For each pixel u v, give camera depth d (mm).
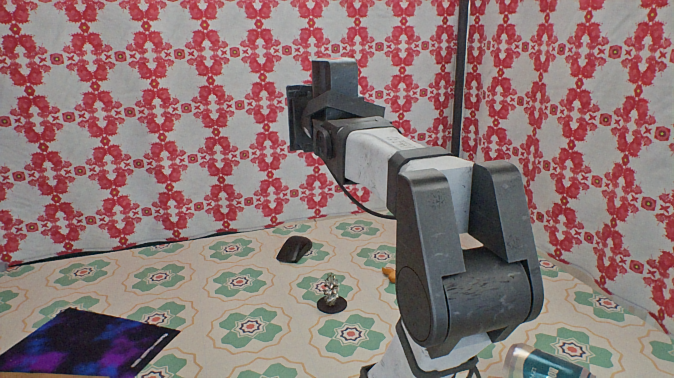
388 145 425
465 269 322
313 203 1368
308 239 1187
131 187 1200
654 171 839
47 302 984
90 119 1115
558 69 1031
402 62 1321
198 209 1260
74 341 857
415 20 1289
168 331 881
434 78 1362
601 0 900
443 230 313
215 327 891
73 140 1111
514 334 853
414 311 332
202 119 1199
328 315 922
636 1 843
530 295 326
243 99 1212
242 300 978
